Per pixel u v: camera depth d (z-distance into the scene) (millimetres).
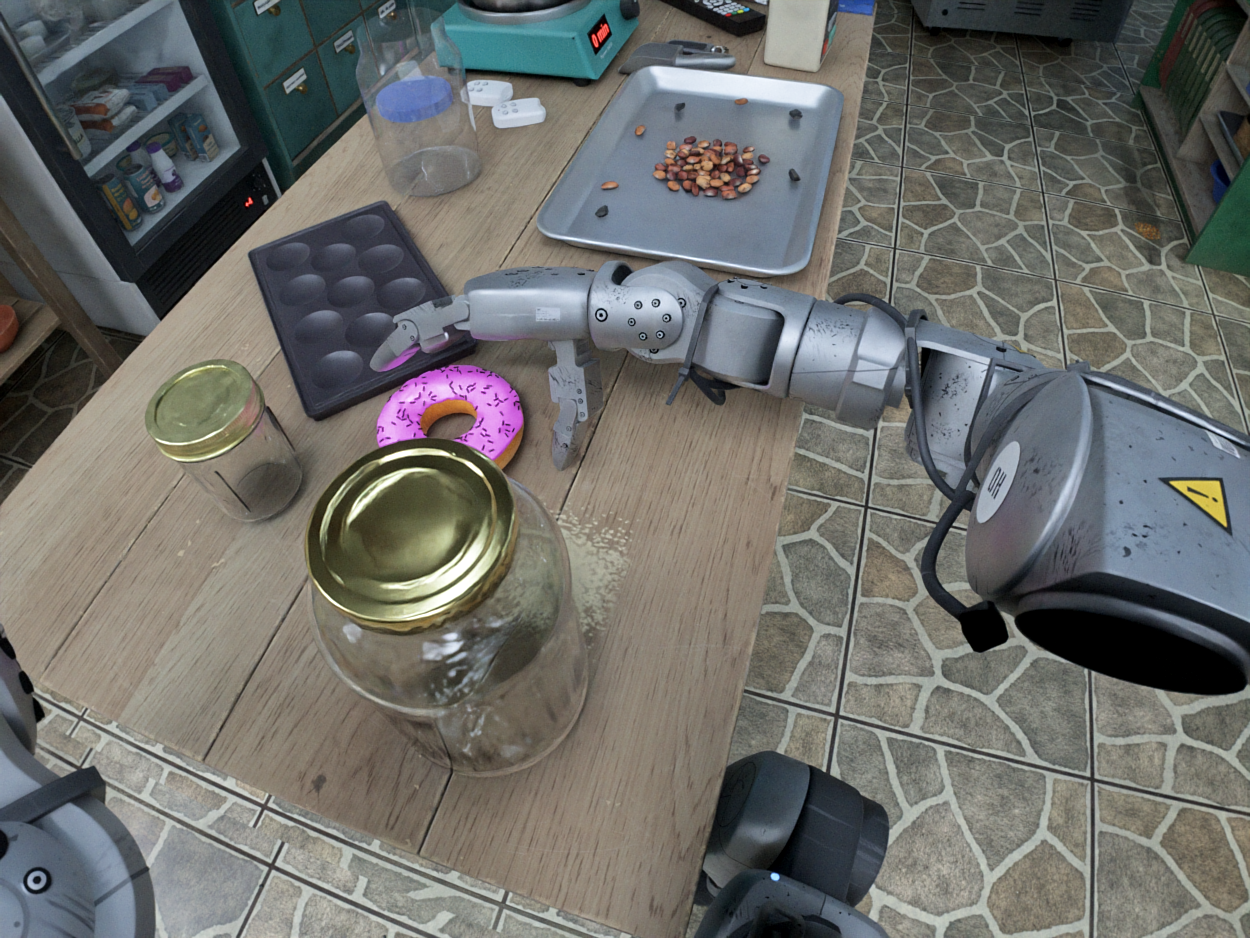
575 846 360
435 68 906
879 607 1330
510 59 839
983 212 2060
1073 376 193
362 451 523
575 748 390
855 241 1989
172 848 1110
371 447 524
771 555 458
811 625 1315
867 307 1823
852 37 919
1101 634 173
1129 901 1001
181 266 1798
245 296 639
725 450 509
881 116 2415
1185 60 2085
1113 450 166
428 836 365
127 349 1861
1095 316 1780
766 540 464
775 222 666
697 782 377
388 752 392
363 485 275
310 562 255
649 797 373
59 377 1811
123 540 484
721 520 475
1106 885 1019
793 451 507
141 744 1218
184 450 407
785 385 390
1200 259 1881
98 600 455
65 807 116
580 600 444
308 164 2352
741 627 429
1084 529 160
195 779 1181
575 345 449
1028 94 2514
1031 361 338
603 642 427
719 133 768
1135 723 1167
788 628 1314
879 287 1868
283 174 2241
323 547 259
